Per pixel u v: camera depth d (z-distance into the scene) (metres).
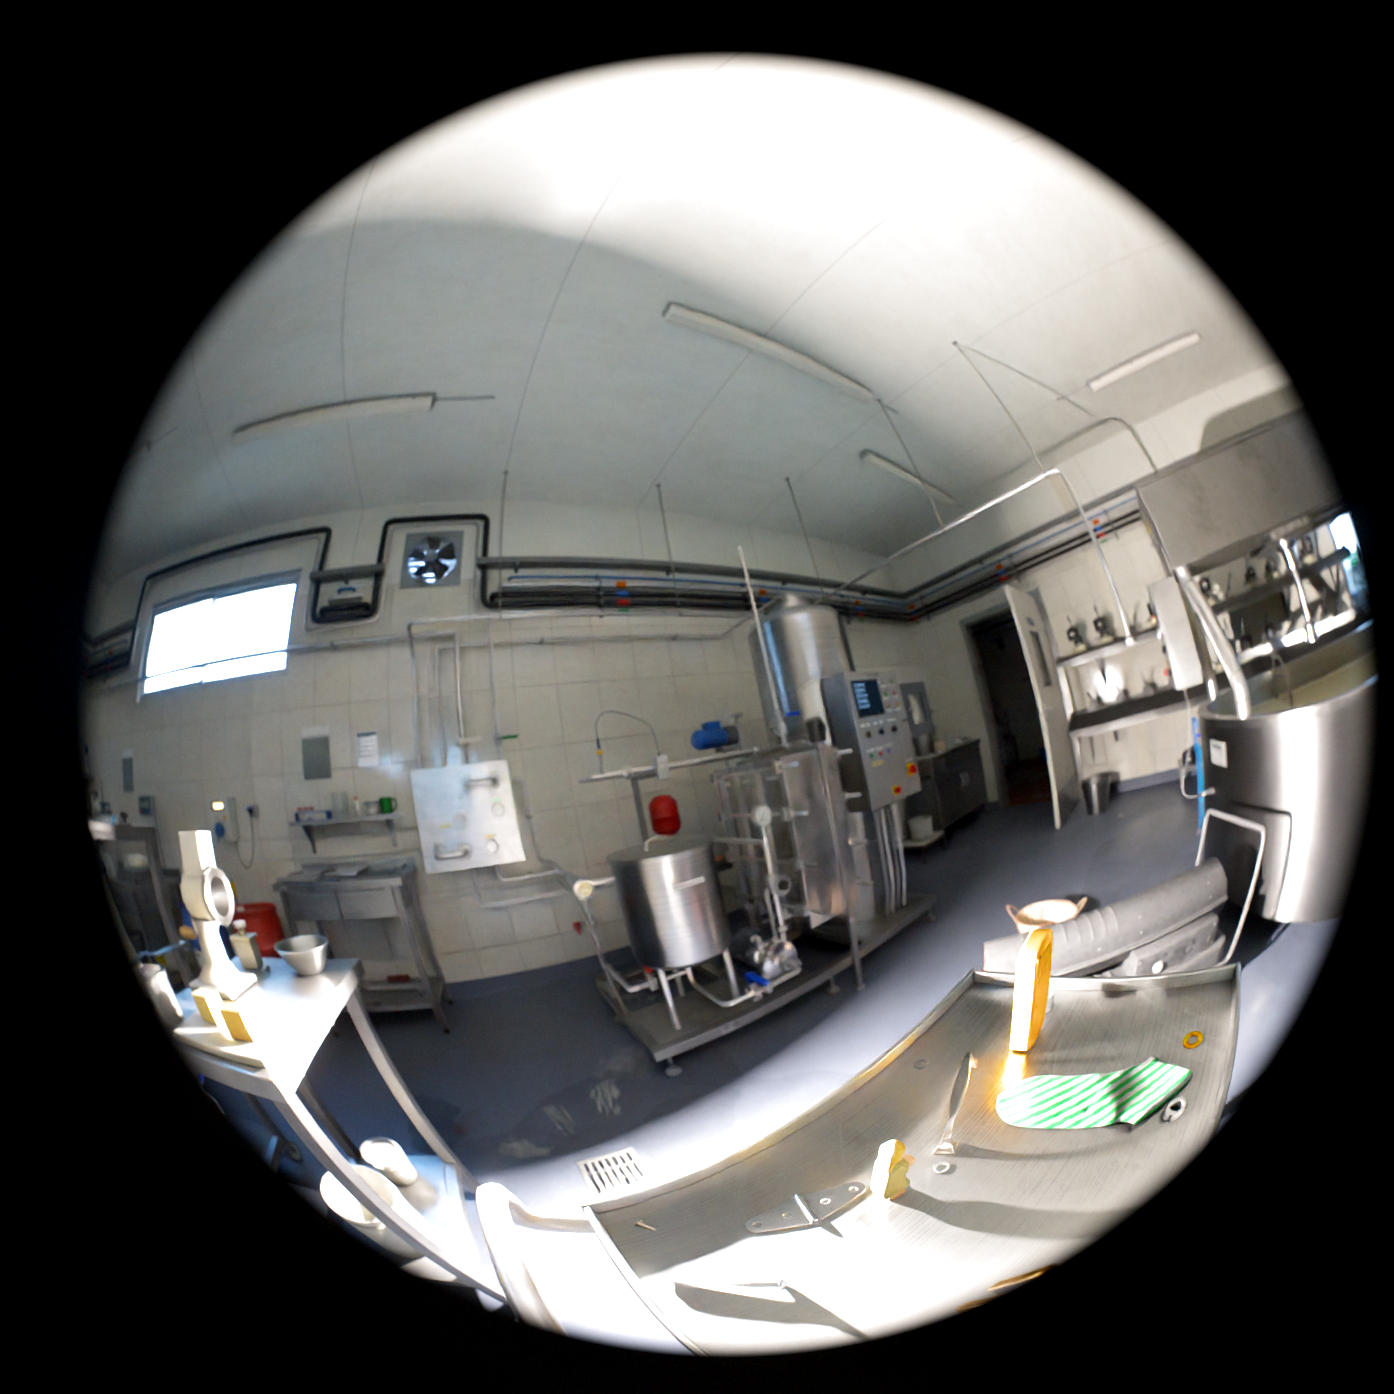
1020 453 2.894
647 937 1.412
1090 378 1.678
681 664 3.208
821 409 2.437
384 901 1.440
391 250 0.484
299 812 1.477
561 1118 0.893
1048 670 3.270
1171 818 1.751
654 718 2.996
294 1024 0.235
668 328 1.608
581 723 2.714
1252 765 0.562
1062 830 2.704
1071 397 1.975
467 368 1.441
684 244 1.071
